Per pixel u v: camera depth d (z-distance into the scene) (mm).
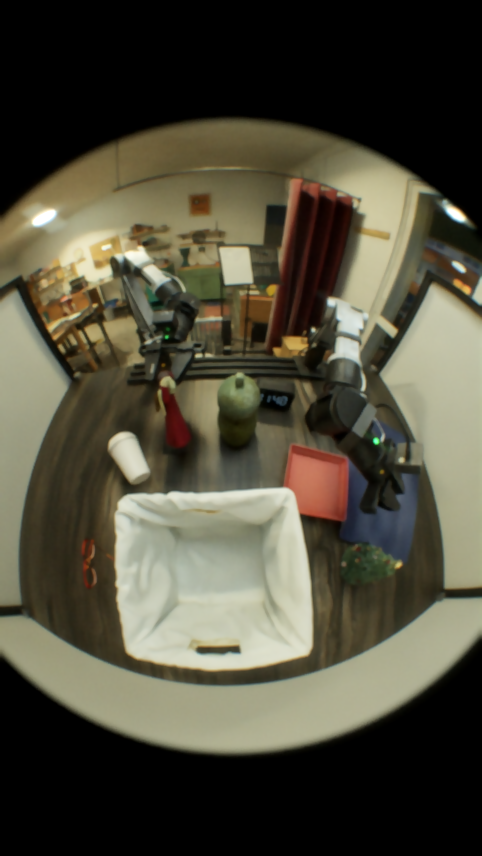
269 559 284
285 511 241
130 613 149
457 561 204
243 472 468
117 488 433
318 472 459
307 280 1221
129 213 1294
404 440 522
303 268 1034
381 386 671
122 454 403
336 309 268
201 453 494
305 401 597
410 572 287
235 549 361
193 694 123
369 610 256
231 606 276
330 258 959
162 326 294
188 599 289
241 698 116
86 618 228
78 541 344
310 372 639
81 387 641
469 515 221
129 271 308
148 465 472
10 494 307
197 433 526
